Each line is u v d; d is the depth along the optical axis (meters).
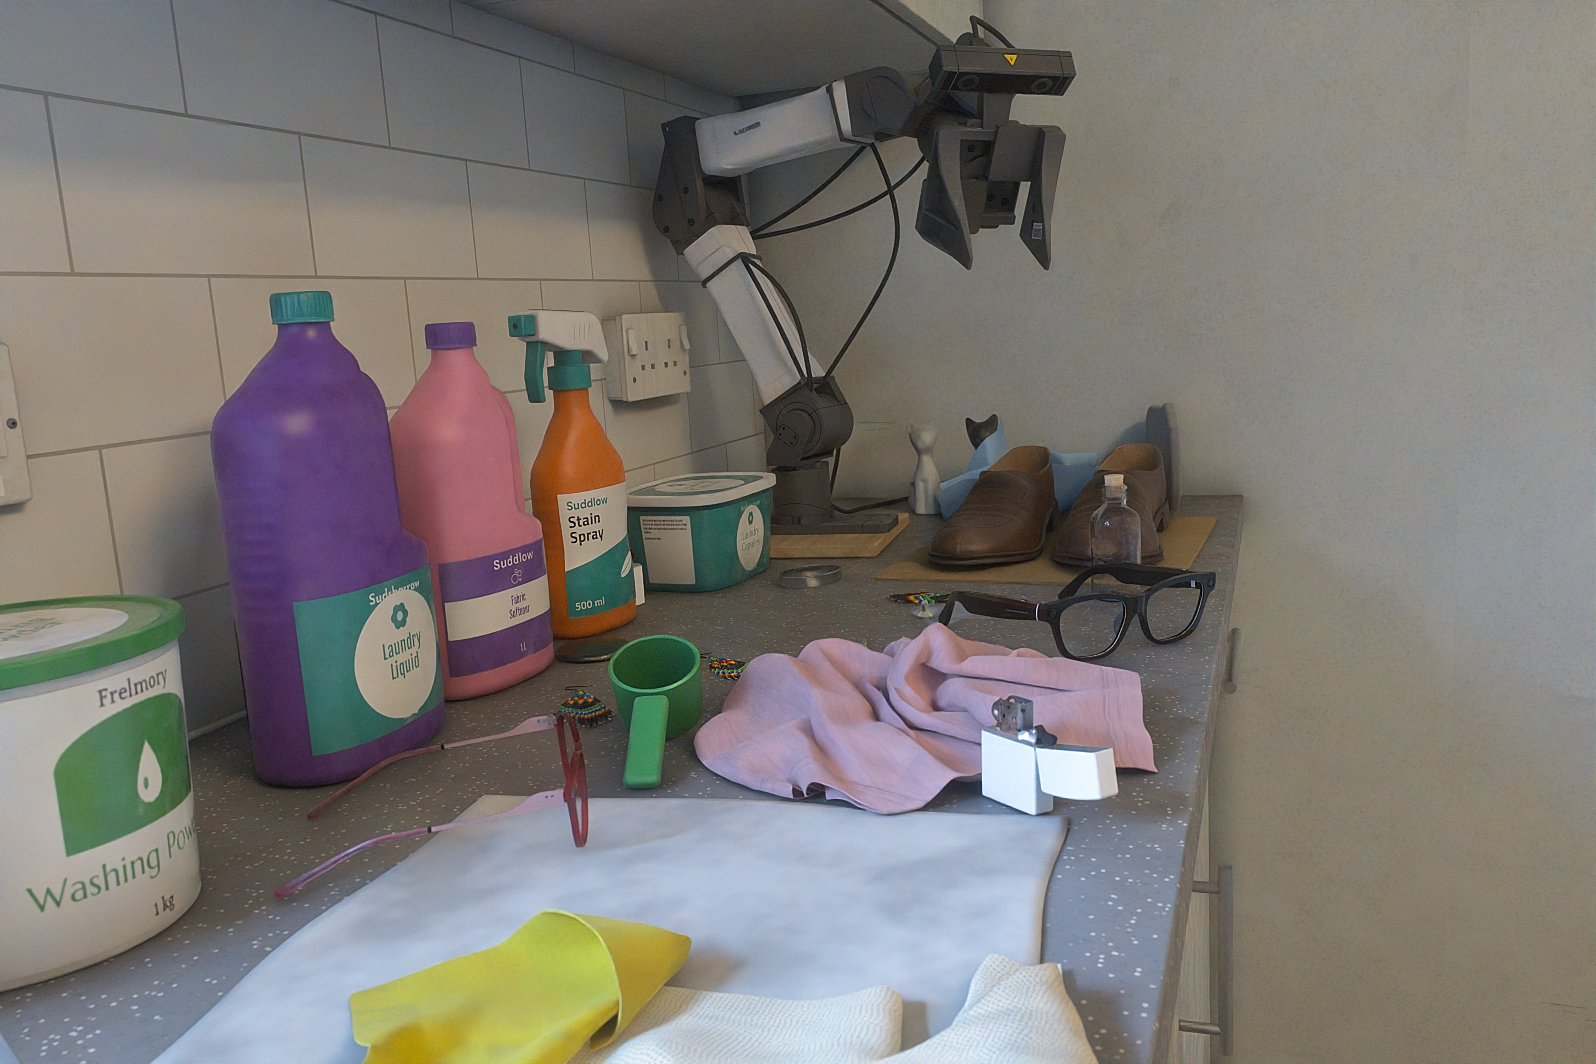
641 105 1.378
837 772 0.652
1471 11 1.348
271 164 0.871
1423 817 1.510
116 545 0.755
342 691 0.696
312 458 0.675
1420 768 1.502
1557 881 1.472
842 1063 0.385
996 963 0.452
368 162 0.964
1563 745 1.444
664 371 1.374
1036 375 1.574
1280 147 1.435
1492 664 1.455
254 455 0.665
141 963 0.511
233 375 0.840
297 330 0.704
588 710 0.807
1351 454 1.466
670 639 0.761
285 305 0.700
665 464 1.434
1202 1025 1.072
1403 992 1.555
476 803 0.660
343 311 0.939
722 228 1.332
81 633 0.527
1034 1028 0.387
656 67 1.390
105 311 0.748
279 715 0.690
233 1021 0.460
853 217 1.618
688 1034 0.420
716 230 1.329
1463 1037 1.540
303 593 0.680
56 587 0.718
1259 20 1.419
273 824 0.652
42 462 0.710
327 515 0.683
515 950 0.487
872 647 0.926
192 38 0.807
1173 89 1.462
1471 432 1.420
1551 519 1.408
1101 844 0.568
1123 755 0.651
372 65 0.968
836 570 1.160
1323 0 1.394
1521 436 1.403
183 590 0.802
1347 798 1.537
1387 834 1.528
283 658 0.684
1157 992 0.445
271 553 0.674
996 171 1.136
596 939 0.477
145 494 0.775
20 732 0.482
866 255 1.621
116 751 0.511
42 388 0.710
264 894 0.569
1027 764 0.600
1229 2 1.426
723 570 1.154
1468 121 1.367
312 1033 0.449
